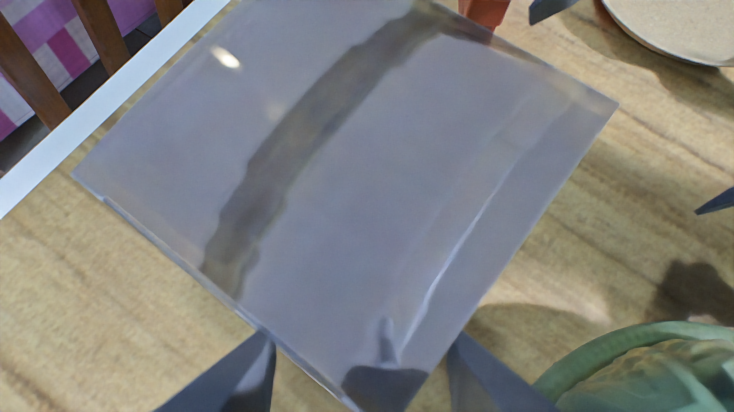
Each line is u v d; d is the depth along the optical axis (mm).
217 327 294
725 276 312
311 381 285
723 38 372
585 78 362
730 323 302
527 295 305
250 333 293
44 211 317
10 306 296
